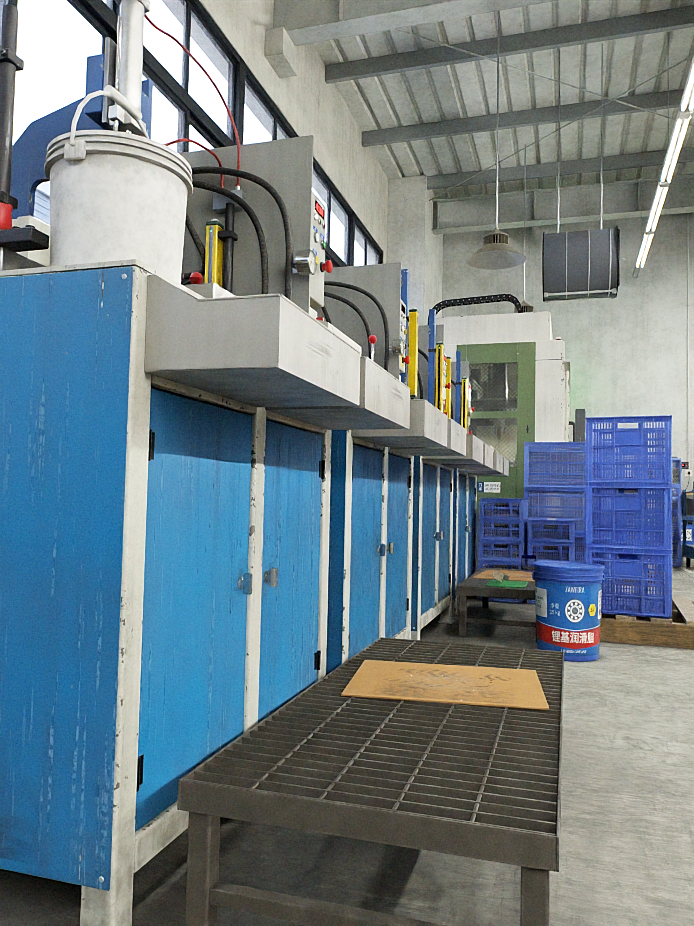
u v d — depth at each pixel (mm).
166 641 1183
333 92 7499
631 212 9276
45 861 1064
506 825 965
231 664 1411
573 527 4742
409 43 6862
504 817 966
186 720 1245
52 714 1075
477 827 938
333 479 2124
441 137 8622
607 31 6451
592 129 8364
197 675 1281
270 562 1593
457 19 6506
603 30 6461
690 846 1425
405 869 1313
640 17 6375
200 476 1289
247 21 5495
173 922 1135
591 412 10168
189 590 1254
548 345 6204
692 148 8714
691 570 7599
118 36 1676
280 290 1998
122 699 1052
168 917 1148
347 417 1639
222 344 1063
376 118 8277
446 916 1167
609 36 6450
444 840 950
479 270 10743
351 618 2194
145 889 1228
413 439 2188
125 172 1157
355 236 9035
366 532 2355
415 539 3156
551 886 1265
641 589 3512
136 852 1084
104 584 1061
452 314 10824
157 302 1099
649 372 9976
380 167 9376
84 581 1071
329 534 2118
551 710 1470
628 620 3516
